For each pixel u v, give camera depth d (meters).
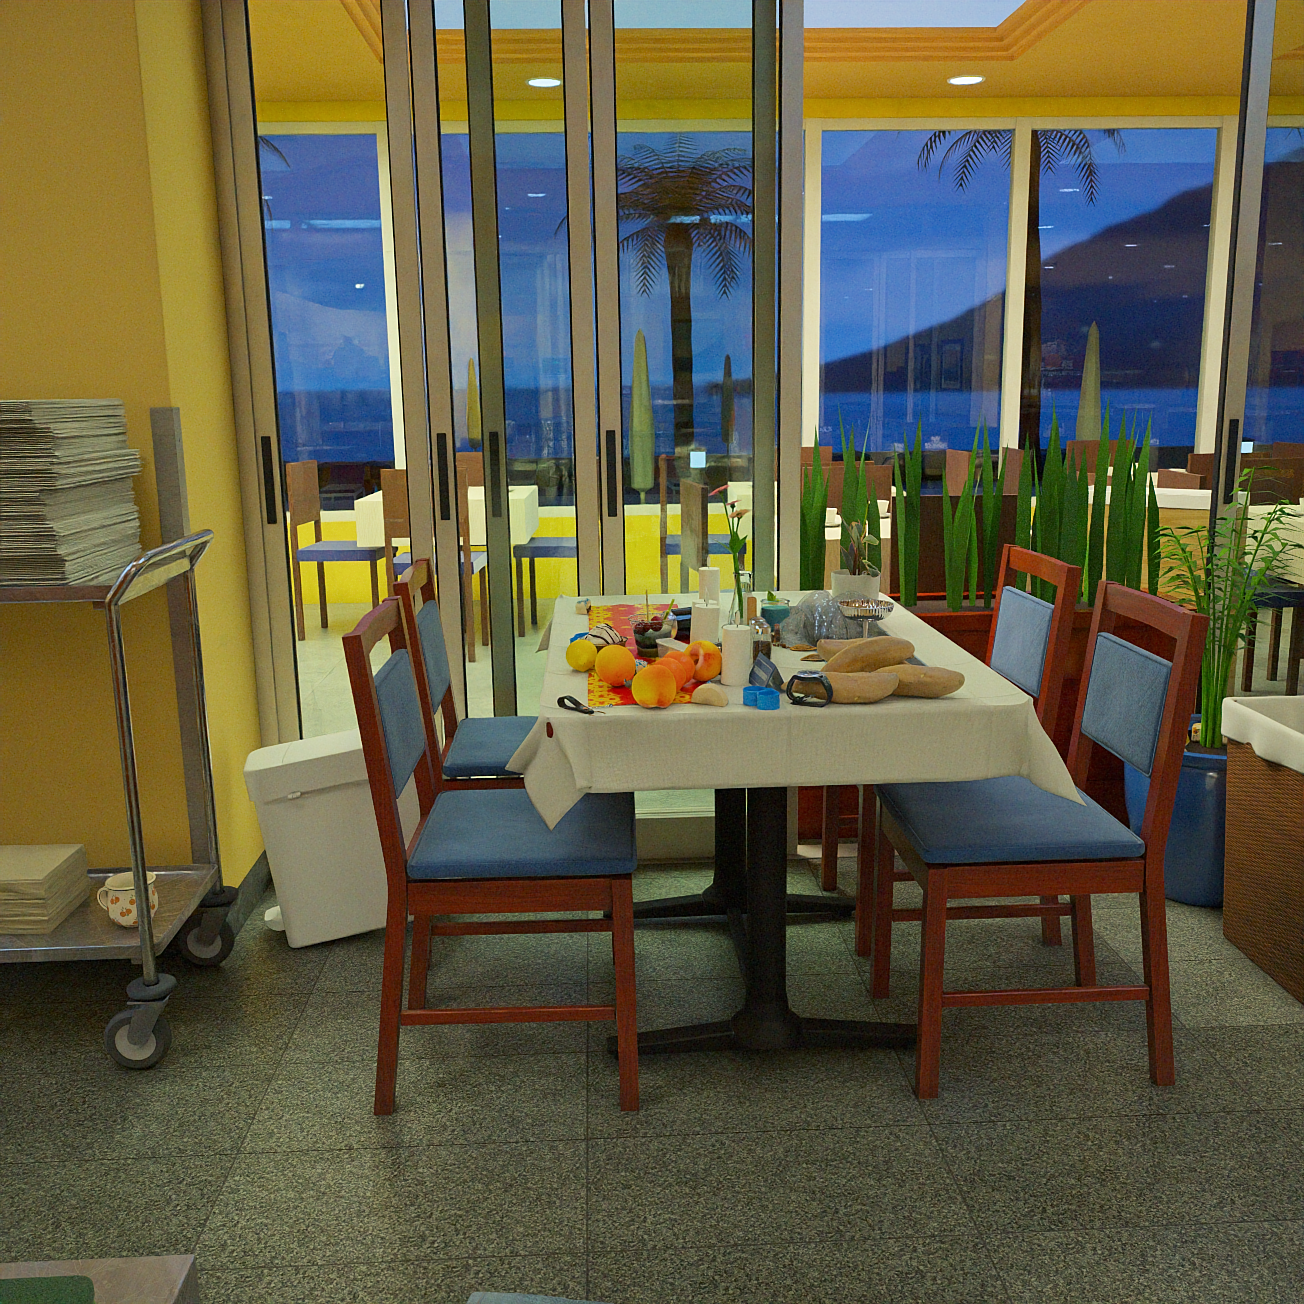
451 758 2.850
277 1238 1.985
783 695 2.223
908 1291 1.847
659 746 2.089
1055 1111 2.296
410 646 2.741
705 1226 1.997
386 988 2.267
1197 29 6.128
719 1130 2.254
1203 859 3.116
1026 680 2.945
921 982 2.317
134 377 2.717
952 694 2.211
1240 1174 2.106
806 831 3.685
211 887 2.933
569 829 2.371
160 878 2.843
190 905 2.664
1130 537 3.661
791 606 3.108
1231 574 3.438
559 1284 1.873
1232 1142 2.194
